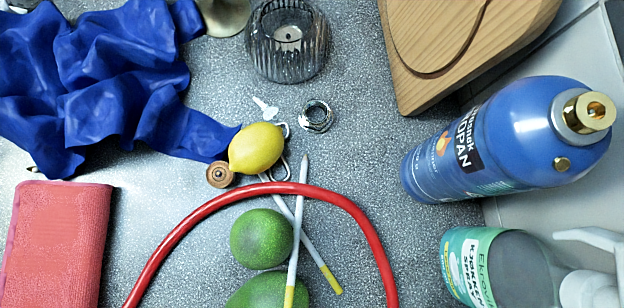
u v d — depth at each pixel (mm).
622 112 251
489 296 326
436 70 385
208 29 494
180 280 442
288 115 479
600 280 232
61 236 419
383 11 488
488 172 258
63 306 406
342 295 443
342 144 474
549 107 212
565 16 288
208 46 494
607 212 275
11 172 461
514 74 362
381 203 462
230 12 488
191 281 442
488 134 240
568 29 287
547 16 263
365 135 477
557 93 219
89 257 419
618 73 250
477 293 348
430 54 393
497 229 343
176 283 442
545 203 343
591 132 202
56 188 427
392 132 478
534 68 332
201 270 445
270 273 399
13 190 457
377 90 487
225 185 430
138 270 444
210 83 485
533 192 358
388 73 491
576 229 239
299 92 485
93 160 465
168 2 504
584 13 272
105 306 436
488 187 280
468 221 460
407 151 474
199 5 500
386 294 435
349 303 441
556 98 211
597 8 259
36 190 426
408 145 475
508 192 277
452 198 368
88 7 500
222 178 432
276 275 393
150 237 450
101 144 469
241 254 365
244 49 494
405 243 454
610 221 273
